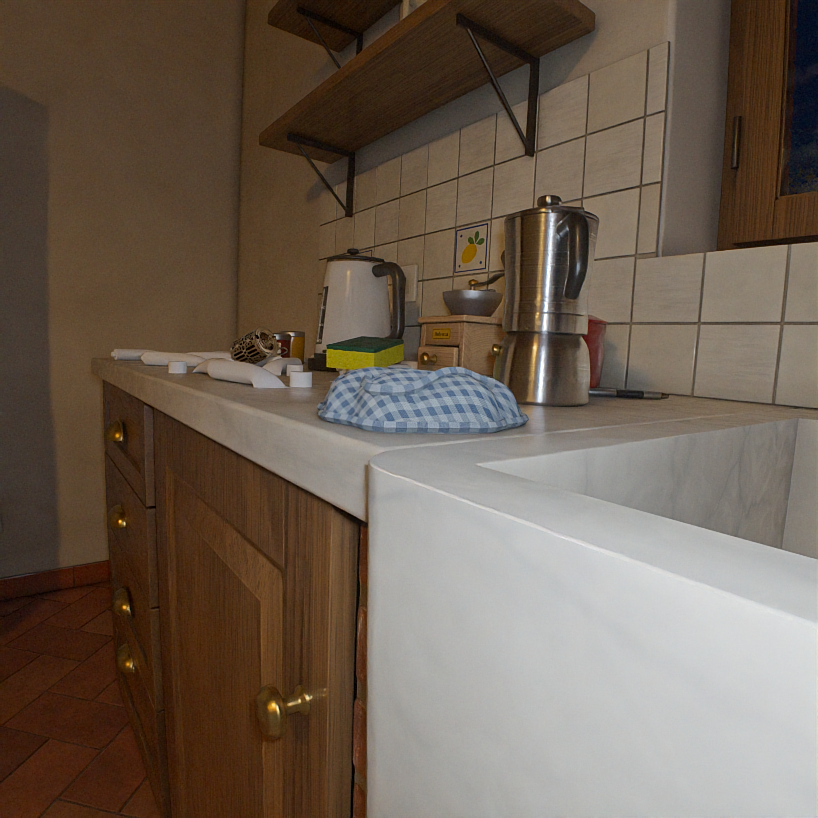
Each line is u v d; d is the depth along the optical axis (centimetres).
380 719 20.8
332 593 31.6
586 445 27.0
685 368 70.9
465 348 77.4
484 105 100.2
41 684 134.2
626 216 76.8
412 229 118.2
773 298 61.7
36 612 170.5
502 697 15.2
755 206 76.7
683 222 77.8
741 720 9.9
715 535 13.5
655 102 72.1
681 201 76.8
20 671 138.7
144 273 193.2
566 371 47.0
